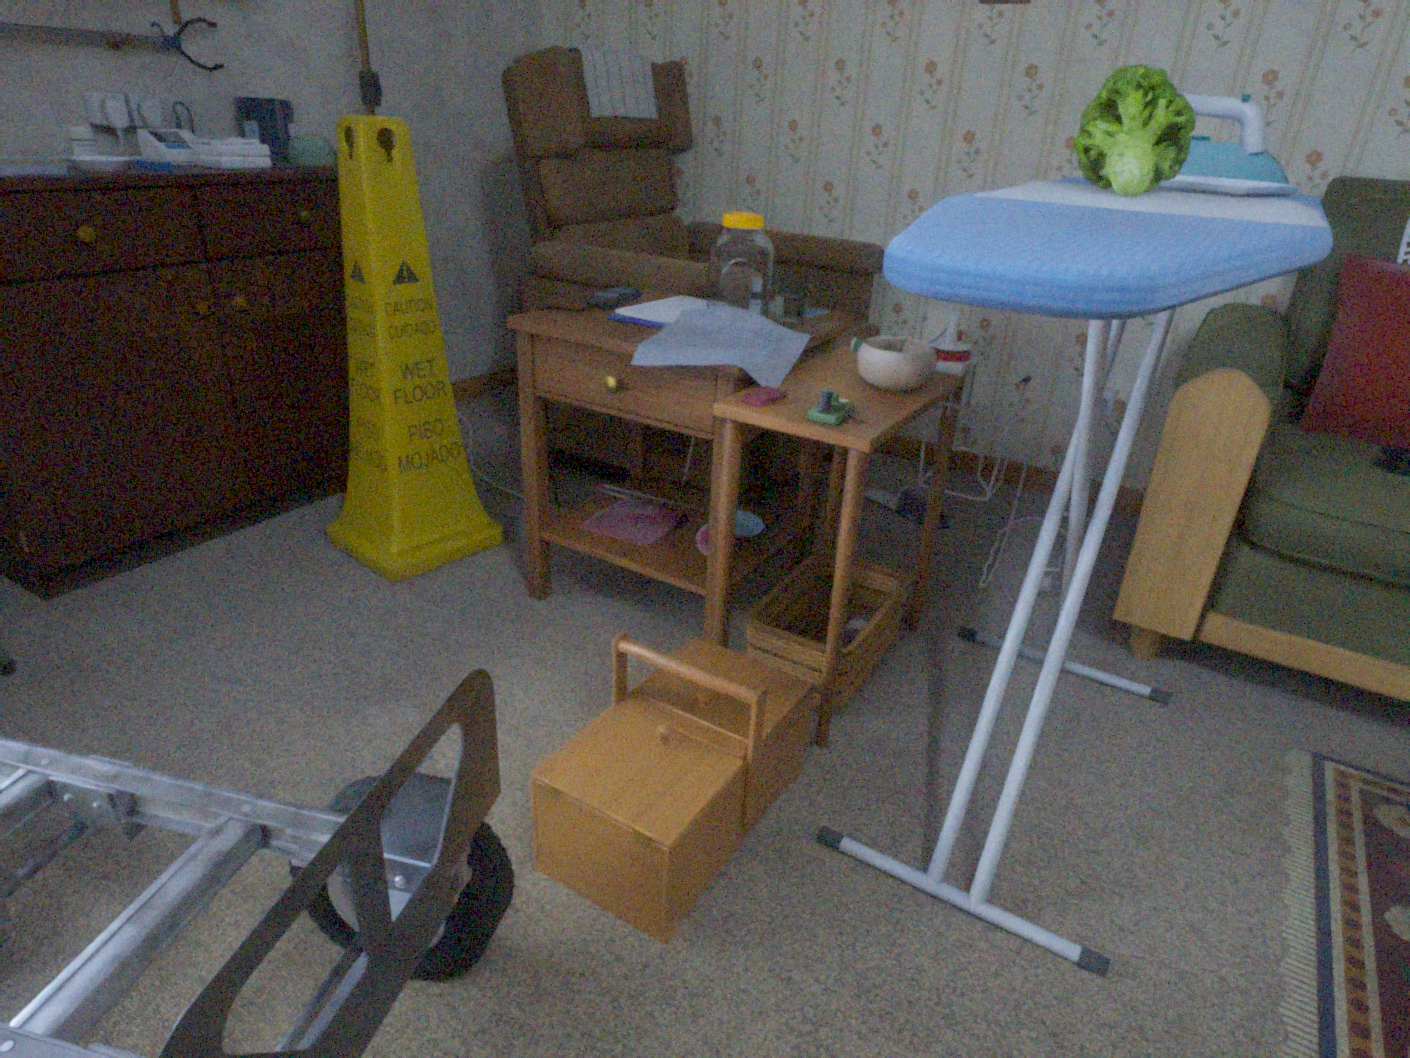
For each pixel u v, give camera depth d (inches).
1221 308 79.54
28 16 69.76
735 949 43.52
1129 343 90.50
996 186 92.06
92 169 64.30
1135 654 69.30
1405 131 73.74
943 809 53.12
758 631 60.41
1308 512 57.74
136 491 70.78
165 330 69.59
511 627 69.08
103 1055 26.60
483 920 38.04
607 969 42.17
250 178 71.63
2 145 70.52
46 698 58.43
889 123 95.58
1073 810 53.59
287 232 76.08
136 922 31.16
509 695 61.18
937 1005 41.30
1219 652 70.87
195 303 71.02
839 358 63.22
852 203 100.78
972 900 45.84
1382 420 66.60
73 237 62.55
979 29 87.87
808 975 42.41
